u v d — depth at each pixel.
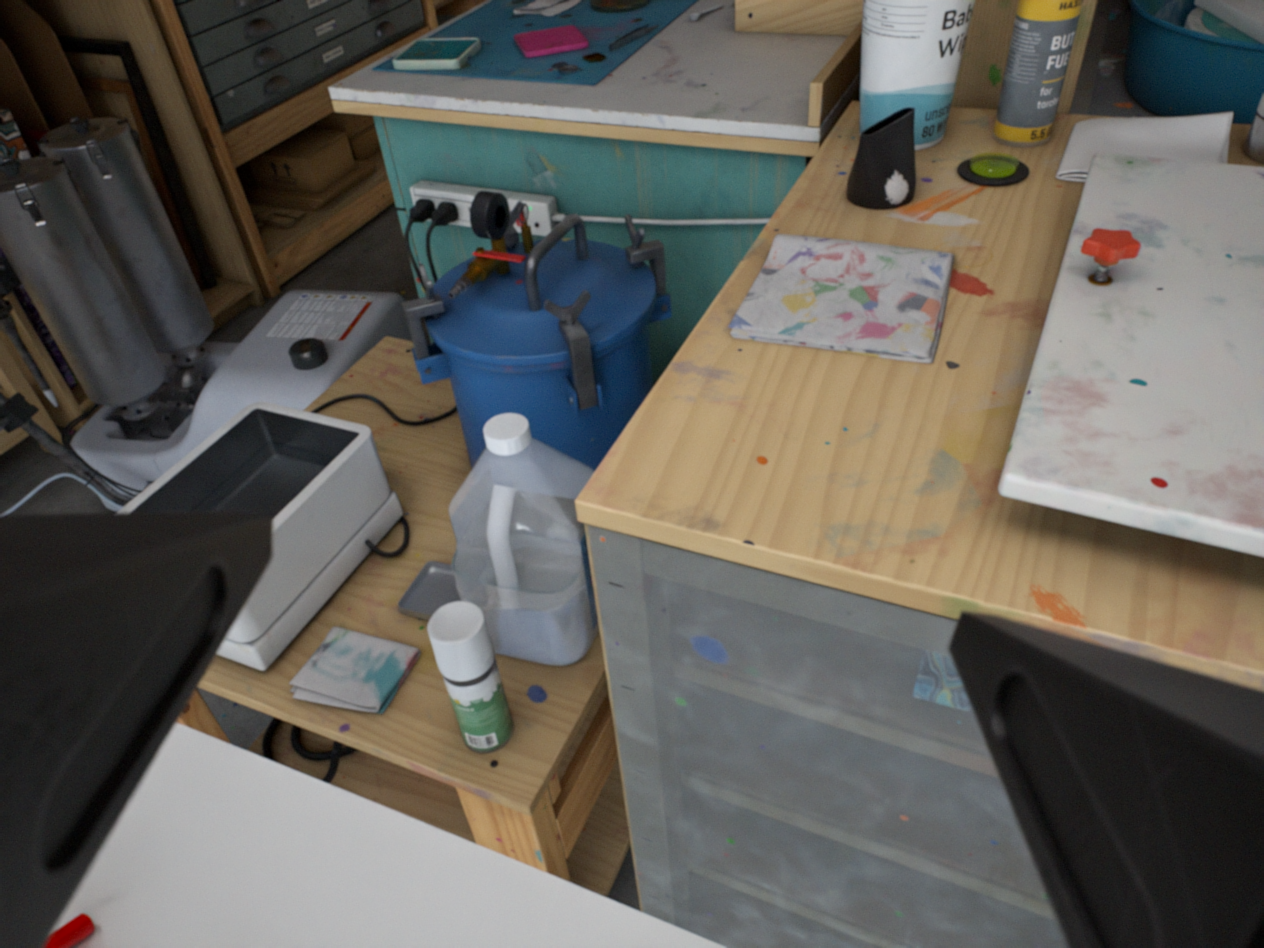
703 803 0.928
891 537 0.508
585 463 1.095
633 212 1.289
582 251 1.082
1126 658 0.086
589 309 1.020
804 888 0.857
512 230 1.149
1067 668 0.079
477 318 1.026
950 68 0.848
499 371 0.997
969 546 0.499
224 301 2.571
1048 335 0.561
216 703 1.619
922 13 0.807
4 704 0.054
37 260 1.636
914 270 0.704
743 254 1.260
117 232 1.805
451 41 1.426
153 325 1.941
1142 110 1.098
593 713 1.423
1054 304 0.587
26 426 1.724
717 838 0.899
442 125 1.329
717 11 1.485
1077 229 0.660
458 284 0.998
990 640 0.093
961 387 0.606
